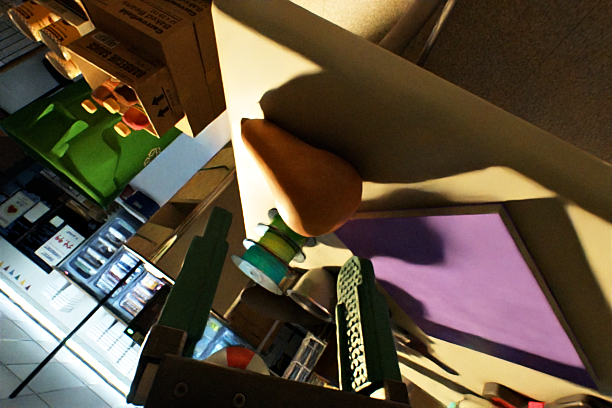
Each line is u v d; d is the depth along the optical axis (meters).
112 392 5.362
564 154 0.164
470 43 0.794
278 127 0.243
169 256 1.049
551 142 0.167
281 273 0.370
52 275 7.203
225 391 0.093
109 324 6.447
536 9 0.674
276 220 0.392
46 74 3.155
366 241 0.298
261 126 0.238
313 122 0.227
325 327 0.698
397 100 0.175
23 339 4.913
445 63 0.866
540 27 0.693
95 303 7.041
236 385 0.095
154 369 0.098
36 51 1.276
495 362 0.369
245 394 0.095
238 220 1.216
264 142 0.231
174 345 0.103
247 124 0.243
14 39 2.883
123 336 6.375
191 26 0.932
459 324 0.321
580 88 0.736
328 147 0.239
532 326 0.247
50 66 2.812
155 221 1.400
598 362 0.252
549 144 0.167
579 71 0.712
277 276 0.365
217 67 1.132
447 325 0.340
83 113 1.471
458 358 0.431
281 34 0.188
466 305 0.282
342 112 0.203
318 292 0.422
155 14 0.920
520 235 0.194
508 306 0.245
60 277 6.758
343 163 0.213
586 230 0.167
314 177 0.201
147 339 0.101
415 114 0.174
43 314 6.504
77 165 1.429
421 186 0.213
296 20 0.190
